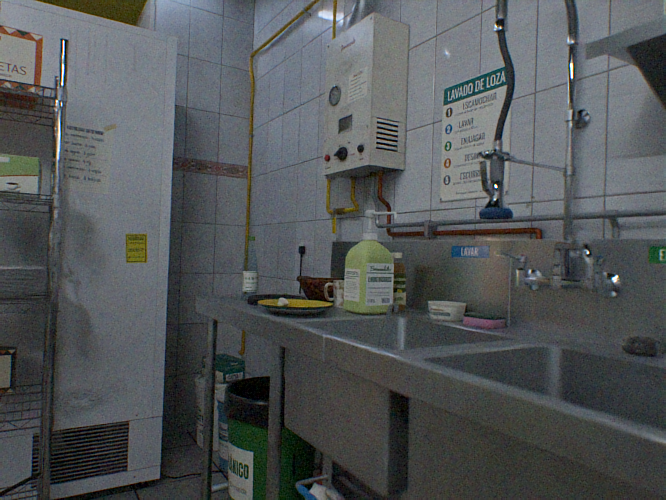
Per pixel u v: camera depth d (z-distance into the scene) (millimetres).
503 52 1057
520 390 649
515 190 1392
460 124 1574
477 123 1514
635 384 953
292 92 2626
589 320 1163
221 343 3037
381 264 1533
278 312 1473
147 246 2195
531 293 1300
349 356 963
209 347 1832
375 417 983
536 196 1334
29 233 1961
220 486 1864
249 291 1824
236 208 3081
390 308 1239
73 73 2038
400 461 975
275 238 2741
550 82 1310
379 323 1502
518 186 1384
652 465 494
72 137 2037
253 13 3130
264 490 1604
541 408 603
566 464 635
